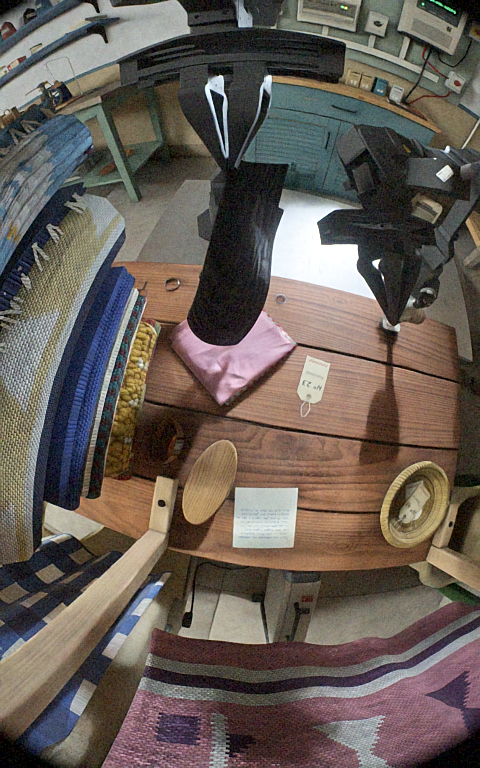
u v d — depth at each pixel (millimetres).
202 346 419
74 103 499
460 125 471
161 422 380
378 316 438
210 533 353
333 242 201
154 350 416
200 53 61
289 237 601
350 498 360
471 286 1064
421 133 542
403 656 78
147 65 64
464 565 211
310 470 375
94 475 221
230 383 402
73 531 795
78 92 627
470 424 867
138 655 188
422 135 550
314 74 69
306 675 77
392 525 335
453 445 371
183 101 84
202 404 404
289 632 432
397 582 703
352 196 1130
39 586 209
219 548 346
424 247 479
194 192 662
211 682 71
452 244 391
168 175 1296
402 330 431
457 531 540
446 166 82
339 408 398
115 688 101
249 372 405
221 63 62
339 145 177
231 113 93
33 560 240
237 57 57
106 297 211
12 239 92
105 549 470
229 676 79
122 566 208
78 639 81
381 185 157
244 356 413
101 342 214
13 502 112
